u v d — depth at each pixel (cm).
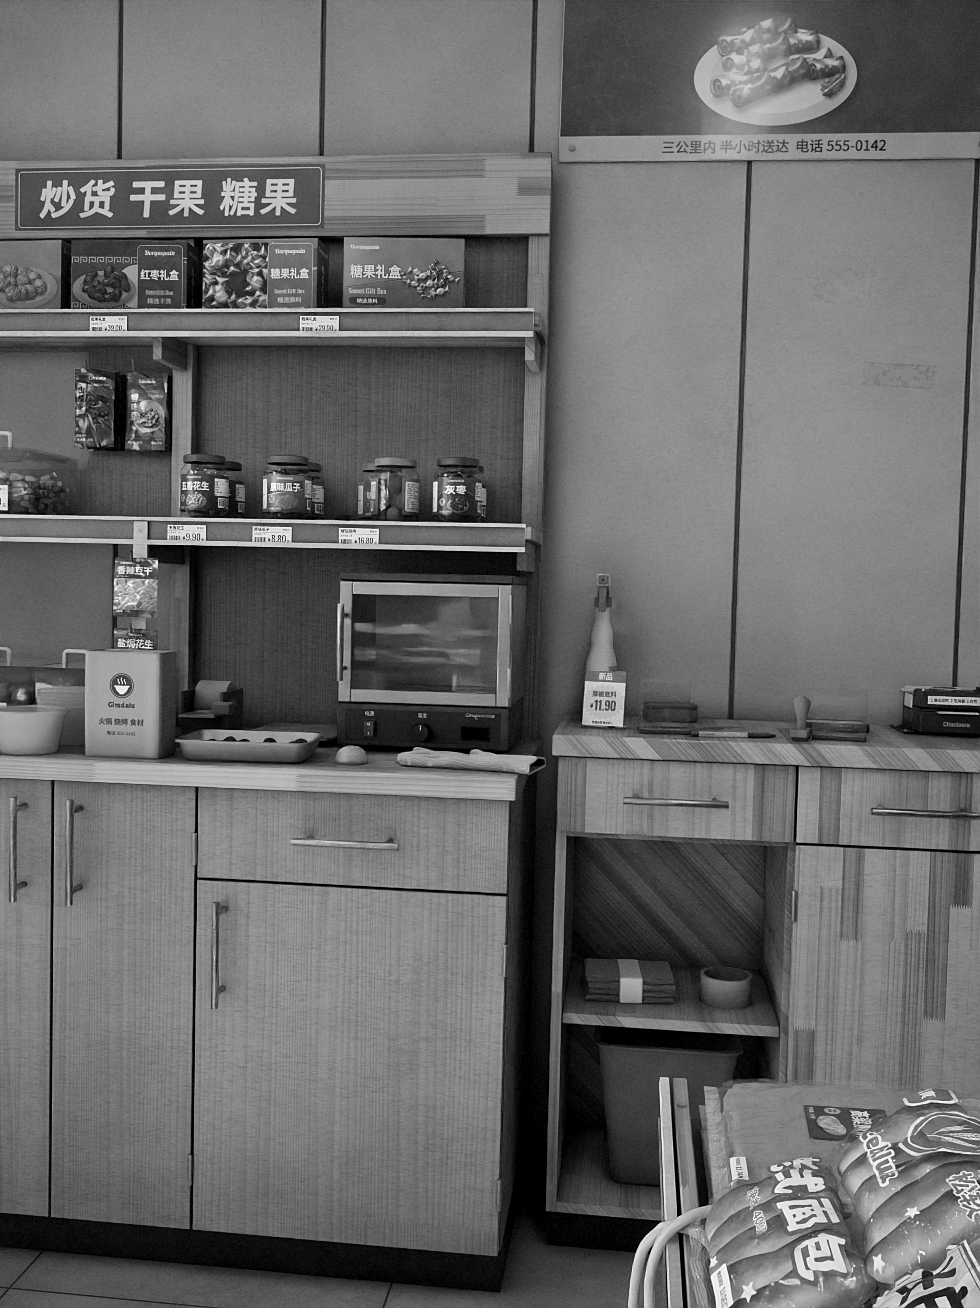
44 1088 206.1
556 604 245.7
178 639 249.1
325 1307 199.3
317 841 194.1
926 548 236.8
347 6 245.2
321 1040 200.0
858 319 236.4
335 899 198.7
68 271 239.8
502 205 236.4
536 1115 251.0
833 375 237.4
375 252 230.0
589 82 239.7
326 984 199.5
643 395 241.8
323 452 246.9
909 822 203.3
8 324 231.1
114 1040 204.2
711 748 205.0
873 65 233.3
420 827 196.5
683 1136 108.2
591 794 209.3
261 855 199.8
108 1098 204.8
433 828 196.2
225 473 249.4
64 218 246.8
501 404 242.2
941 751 200.7
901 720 238.9
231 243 233.8
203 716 229.5
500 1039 196.5
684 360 240.6
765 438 239.5
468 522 224.6
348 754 202.0
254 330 225.6
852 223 235.7
